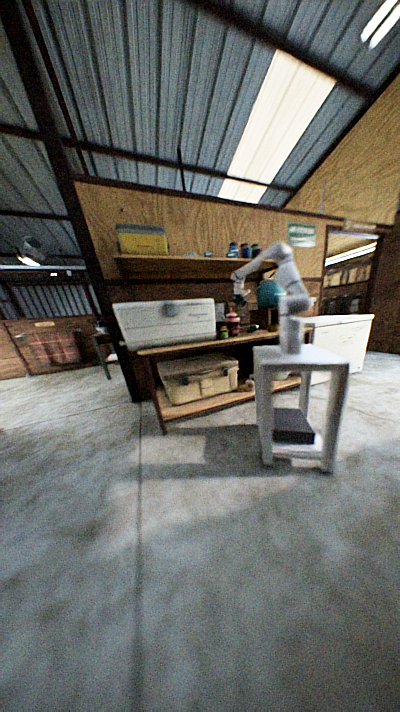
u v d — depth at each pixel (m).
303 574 0.484
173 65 1.658
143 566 0.527
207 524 0.619
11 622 0.446
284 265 0.738
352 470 0.772
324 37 1.641
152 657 0.384
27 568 0.545
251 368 1.887
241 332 1.406
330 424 0.668
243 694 0.338
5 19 0.816
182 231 1.344
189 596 0.463
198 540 0.577
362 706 0.320
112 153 2.221
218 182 2.888
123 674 0.368
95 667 0.378
